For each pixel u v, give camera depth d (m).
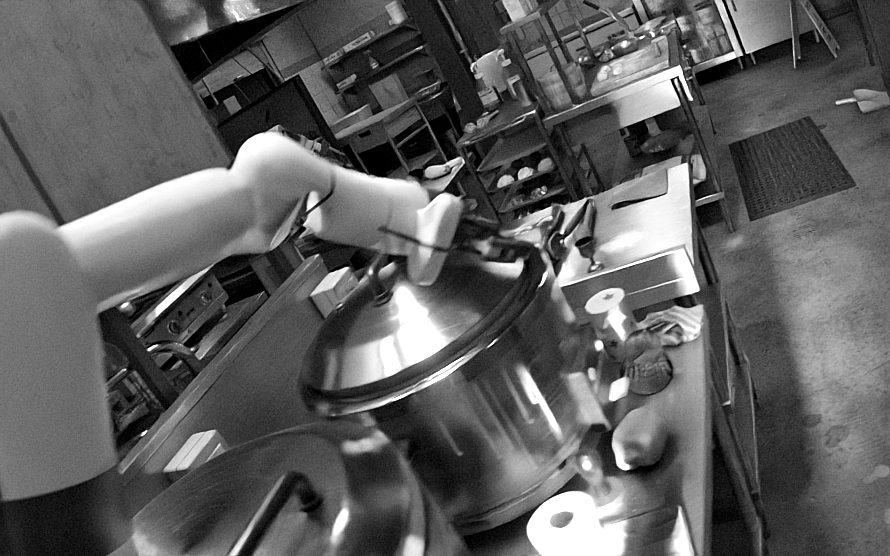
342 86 6.920
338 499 0.533
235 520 0.573
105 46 1.114
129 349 1.038
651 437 0.899
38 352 0.267
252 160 0.541
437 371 0.852
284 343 1.272
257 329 1.215
